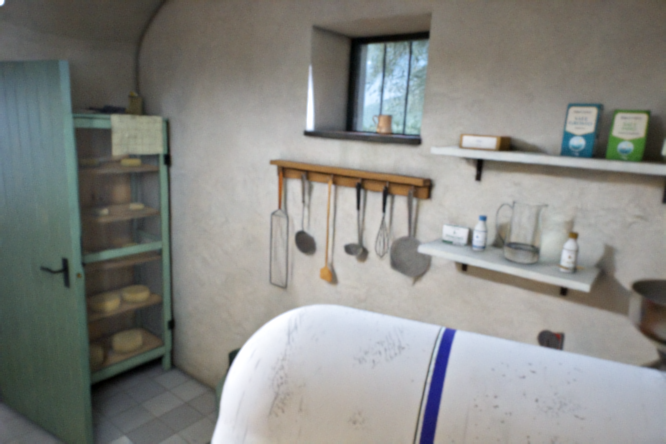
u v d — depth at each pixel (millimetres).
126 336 2862
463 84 1687
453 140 1739
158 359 3326
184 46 2694
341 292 2190
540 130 1544
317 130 2250
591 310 1521
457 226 1675
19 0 2351
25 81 2085
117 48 2894
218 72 2535
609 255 1466
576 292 1542
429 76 1765
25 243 2313
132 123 2640
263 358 260
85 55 2763
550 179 1545
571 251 1393
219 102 2564
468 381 227
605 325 1500
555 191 1541
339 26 2072
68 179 2048
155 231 3173
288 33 2179
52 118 2026
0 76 2179
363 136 1975
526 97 1557
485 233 1595
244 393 254
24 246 2322
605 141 1432
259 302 2582
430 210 1838
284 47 2207
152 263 3126
